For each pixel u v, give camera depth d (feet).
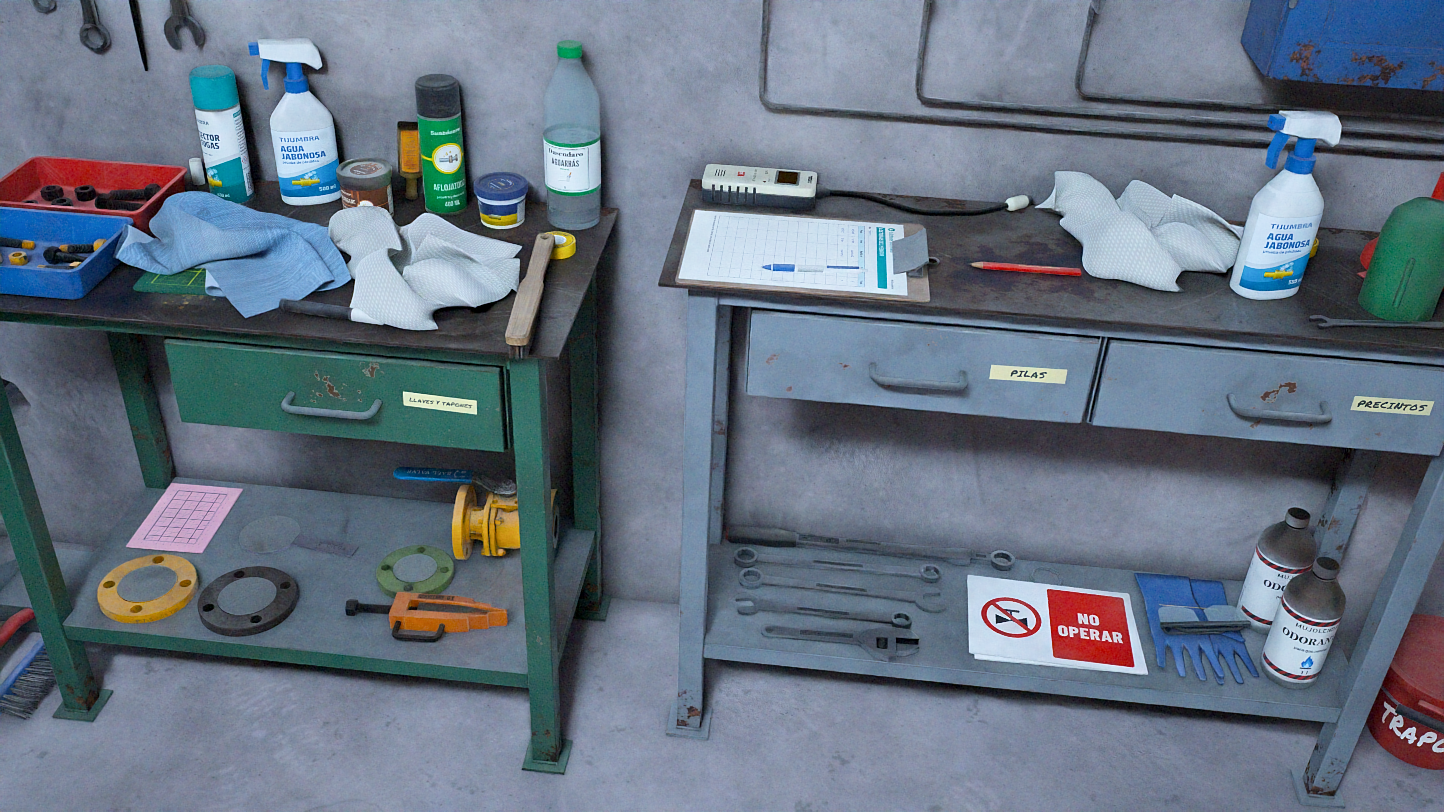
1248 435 5.841
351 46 6.396
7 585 8.046
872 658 6.849
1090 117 6.184
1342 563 7.403
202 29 6.432
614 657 7.714
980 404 5.907
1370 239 6.236
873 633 6.939
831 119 6.329
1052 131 6.241
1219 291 5.740
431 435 5.903
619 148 6.529
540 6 6.186
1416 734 7.096
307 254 5.919
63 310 5.651
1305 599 6.506
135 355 7.356
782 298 5.742
